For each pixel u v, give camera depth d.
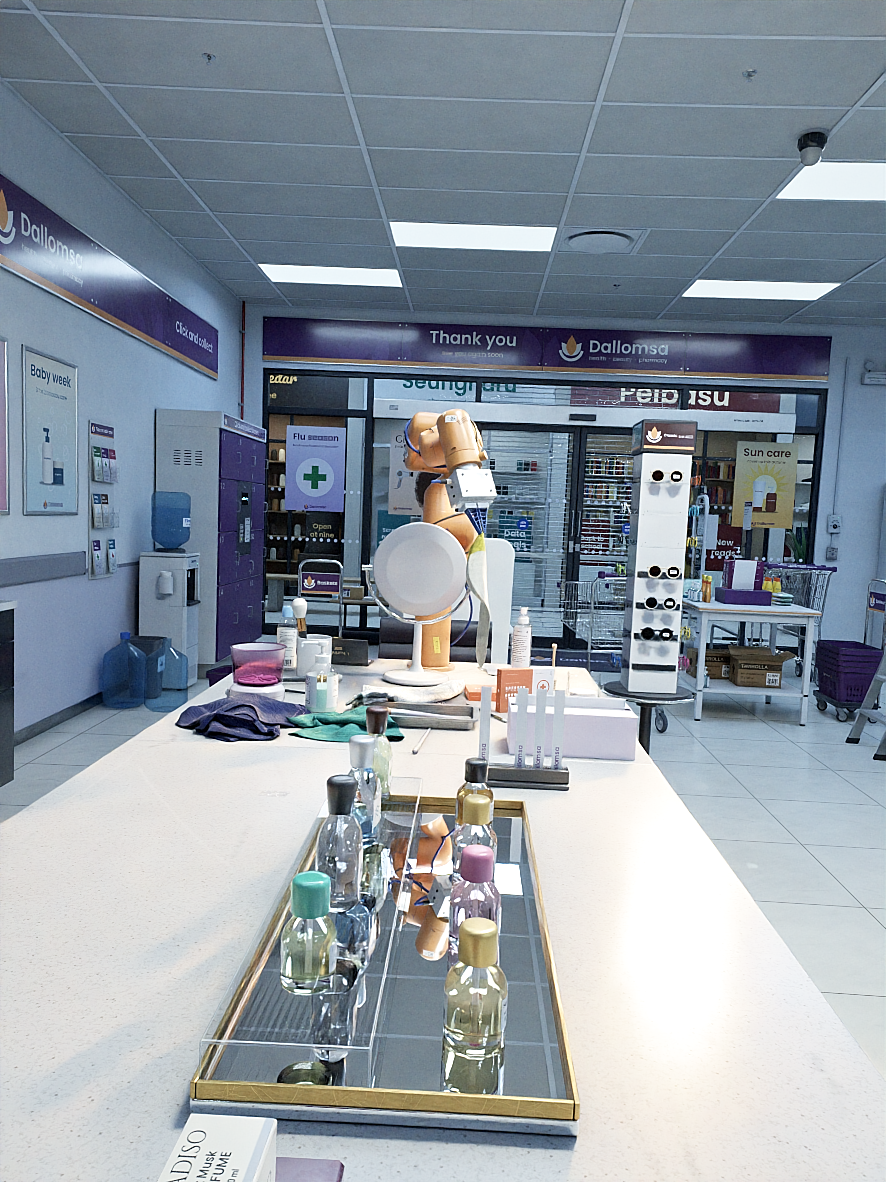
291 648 2.209
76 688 5.454
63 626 5.242
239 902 0.921
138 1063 0.656
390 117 4.544
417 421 2.222
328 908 0.671
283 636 2.200
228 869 1.003
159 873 0.985
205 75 4.207
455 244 6.587
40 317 4.828
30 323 4.726
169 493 6.600
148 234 6.313
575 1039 0.707
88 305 5.356
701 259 6.743
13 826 1.110
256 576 7.798
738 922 0.926
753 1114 0.630
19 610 4.729
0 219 4.371
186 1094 0.624
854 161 4.869
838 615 8.989
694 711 6.047
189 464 6.575
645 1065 0.678
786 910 3.121
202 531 6.619
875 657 6.117
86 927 0.857
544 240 6.407
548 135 4.677
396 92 4.279
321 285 7.994
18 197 4.529
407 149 4.918
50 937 0.836
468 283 7.699
